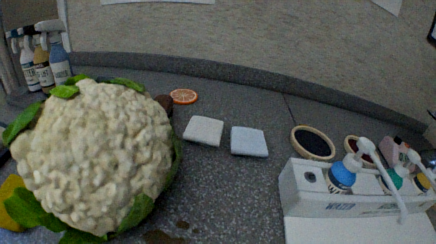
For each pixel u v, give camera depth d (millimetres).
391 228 182
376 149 372
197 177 256
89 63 582
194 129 317
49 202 91
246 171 277
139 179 138
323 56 480
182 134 330
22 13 668
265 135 360
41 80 352
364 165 308
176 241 177
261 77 544
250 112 427
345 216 206
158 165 158
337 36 431
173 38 520
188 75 574
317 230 193
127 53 548
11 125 91
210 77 569
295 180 208
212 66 545
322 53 475
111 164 118
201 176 259
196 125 323
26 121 92
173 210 208
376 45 408
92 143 108
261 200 235
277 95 537
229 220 207
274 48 498
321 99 552
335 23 409
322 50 469
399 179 180
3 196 127
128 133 136
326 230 192
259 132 334
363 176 219
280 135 367
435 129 462
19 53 759
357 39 417
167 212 205
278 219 212
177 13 469
